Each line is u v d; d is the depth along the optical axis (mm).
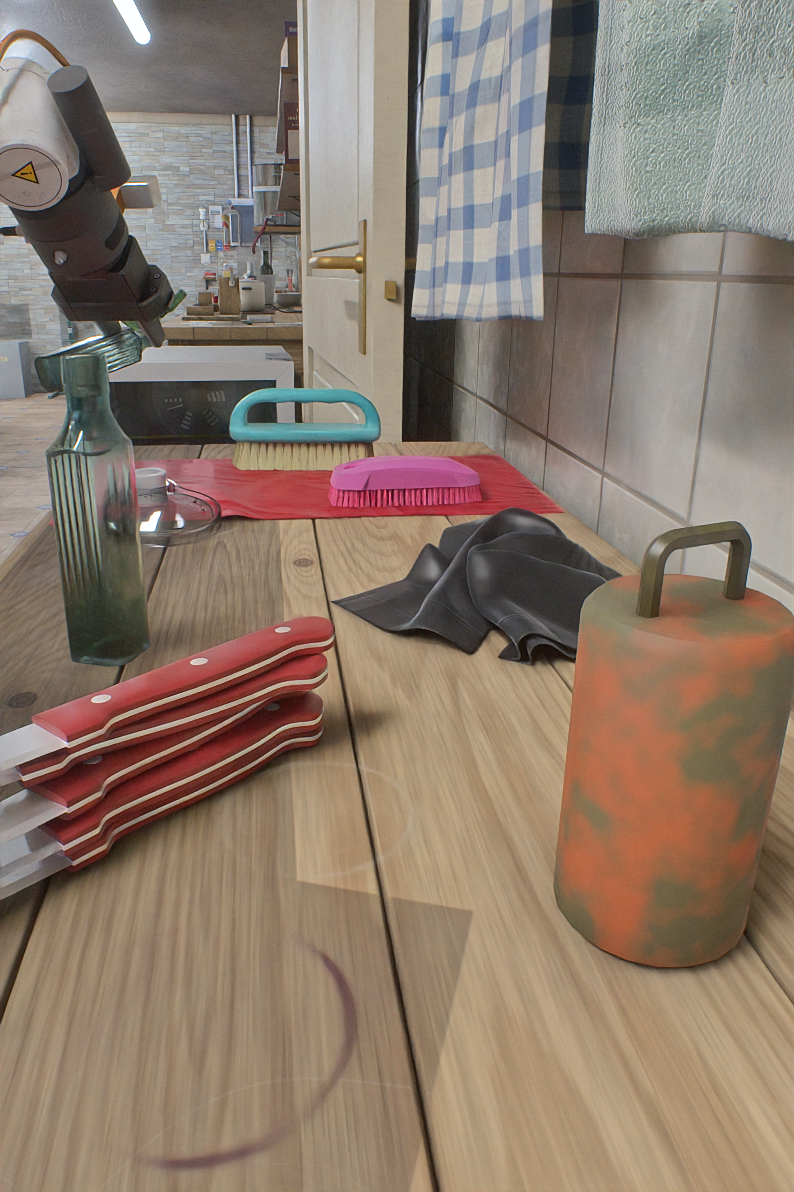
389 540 645
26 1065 214
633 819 232
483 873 289
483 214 647
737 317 480
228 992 238
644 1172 191
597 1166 192
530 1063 218
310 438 839
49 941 255
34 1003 233
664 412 576
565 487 780
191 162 7221
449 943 258
